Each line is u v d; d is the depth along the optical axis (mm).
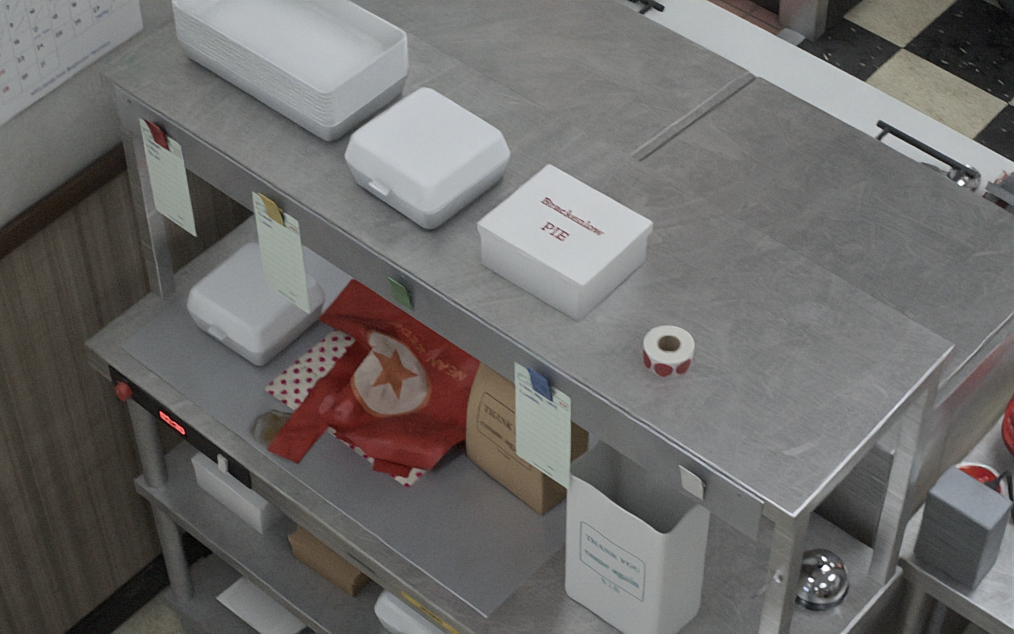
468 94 2611
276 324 2850
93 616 3574
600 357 2297
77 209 2999
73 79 2854
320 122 2516
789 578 2249
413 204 2407
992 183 3051
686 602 2526
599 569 2501
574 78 3075
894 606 2942
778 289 2365
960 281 2774
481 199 2476
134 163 2782
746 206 2869
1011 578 2606
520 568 2637
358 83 2511
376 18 2572
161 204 2747
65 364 3160
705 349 2302
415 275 2392
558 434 2366
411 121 2458
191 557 3738
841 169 2945
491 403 2653
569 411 2319
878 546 2563
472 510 2704
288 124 2577
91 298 3132
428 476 2745
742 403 2246
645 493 2511
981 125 4562
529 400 2367
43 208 2918
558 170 2415
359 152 2440
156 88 2633
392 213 2462
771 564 2251
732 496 2188
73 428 3259
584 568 2528
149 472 3142
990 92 4641
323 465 2760
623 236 2337
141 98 2621
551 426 2367
